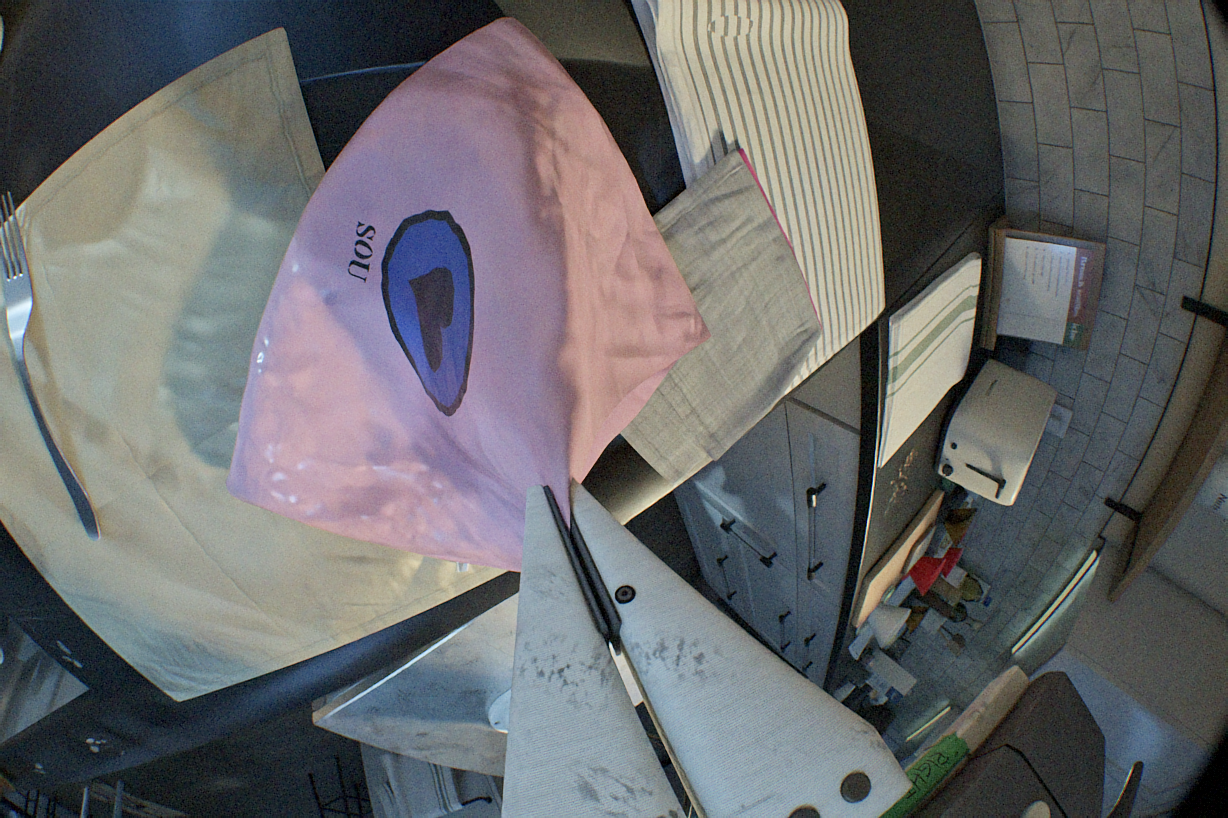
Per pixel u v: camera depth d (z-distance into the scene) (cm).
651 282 20.1
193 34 10.4
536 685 5.4
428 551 21.3
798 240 29.8
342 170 13.9
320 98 15.0
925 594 105.6
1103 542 51.8
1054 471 65.6
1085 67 25.2
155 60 9.8
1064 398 58.6
